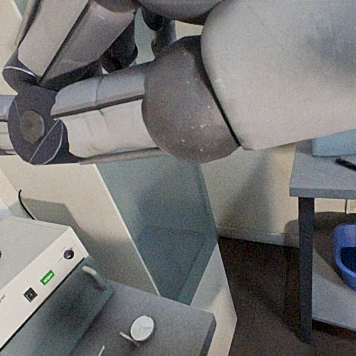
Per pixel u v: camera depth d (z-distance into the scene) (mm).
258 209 1530
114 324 495
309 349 1075
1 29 348
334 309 986
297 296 1286
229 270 1537
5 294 371
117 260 615
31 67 62
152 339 449
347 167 667
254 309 1288
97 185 464
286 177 1322
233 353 1140
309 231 749
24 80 66
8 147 62
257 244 1654
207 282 906
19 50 62
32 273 406
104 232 560
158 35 110
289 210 1433
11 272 395
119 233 531
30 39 56
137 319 479
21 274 390
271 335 1162
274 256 1536
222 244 1739
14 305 382
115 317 508
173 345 430
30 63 61
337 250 1044
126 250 562
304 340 1089
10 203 643
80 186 493
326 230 1332
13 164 571
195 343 423
